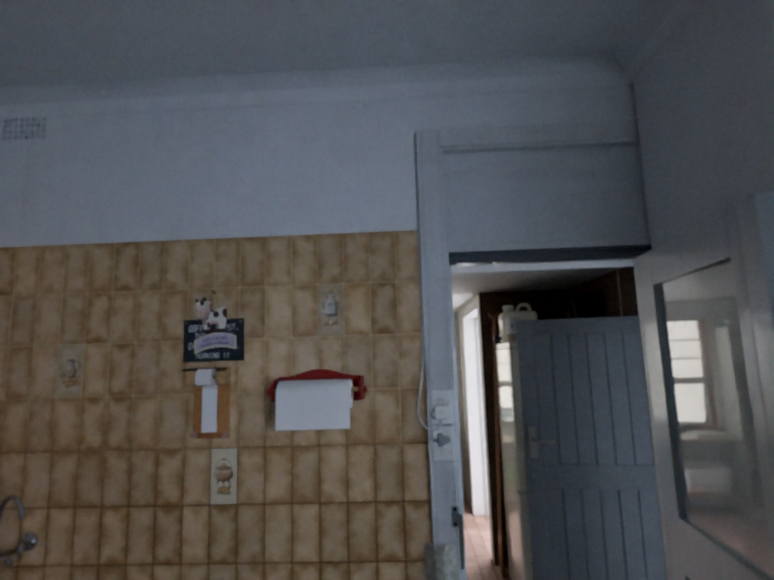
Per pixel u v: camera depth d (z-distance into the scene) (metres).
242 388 1.795
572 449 2.671
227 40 1.694
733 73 1.304
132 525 1.743
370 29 1.660
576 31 1.704
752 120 1.240
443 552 1.628
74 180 1.954
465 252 1.807
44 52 1.729
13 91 1.953
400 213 1.872
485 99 1.923
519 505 3.084
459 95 1.931
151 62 1.805
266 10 1.555
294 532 1.714
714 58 1.380
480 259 1.809
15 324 1.871
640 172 1.864
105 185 1.945
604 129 1.853
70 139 1.981
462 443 5.568
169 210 1.917
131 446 1.784
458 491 1.696
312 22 1.617
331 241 1.860
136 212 1.922
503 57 1.840
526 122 1.901
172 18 1.578
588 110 1.897
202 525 1.732
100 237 1.914
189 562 1.715
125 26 1.609
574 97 1.907
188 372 1.747
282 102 1.957
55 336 1.857
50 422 1.810
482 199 1.877
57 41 1.672
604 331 2.715
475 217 1.868
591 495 2.620
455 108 1.923
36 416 1.815
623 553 2.552
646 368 1.842
